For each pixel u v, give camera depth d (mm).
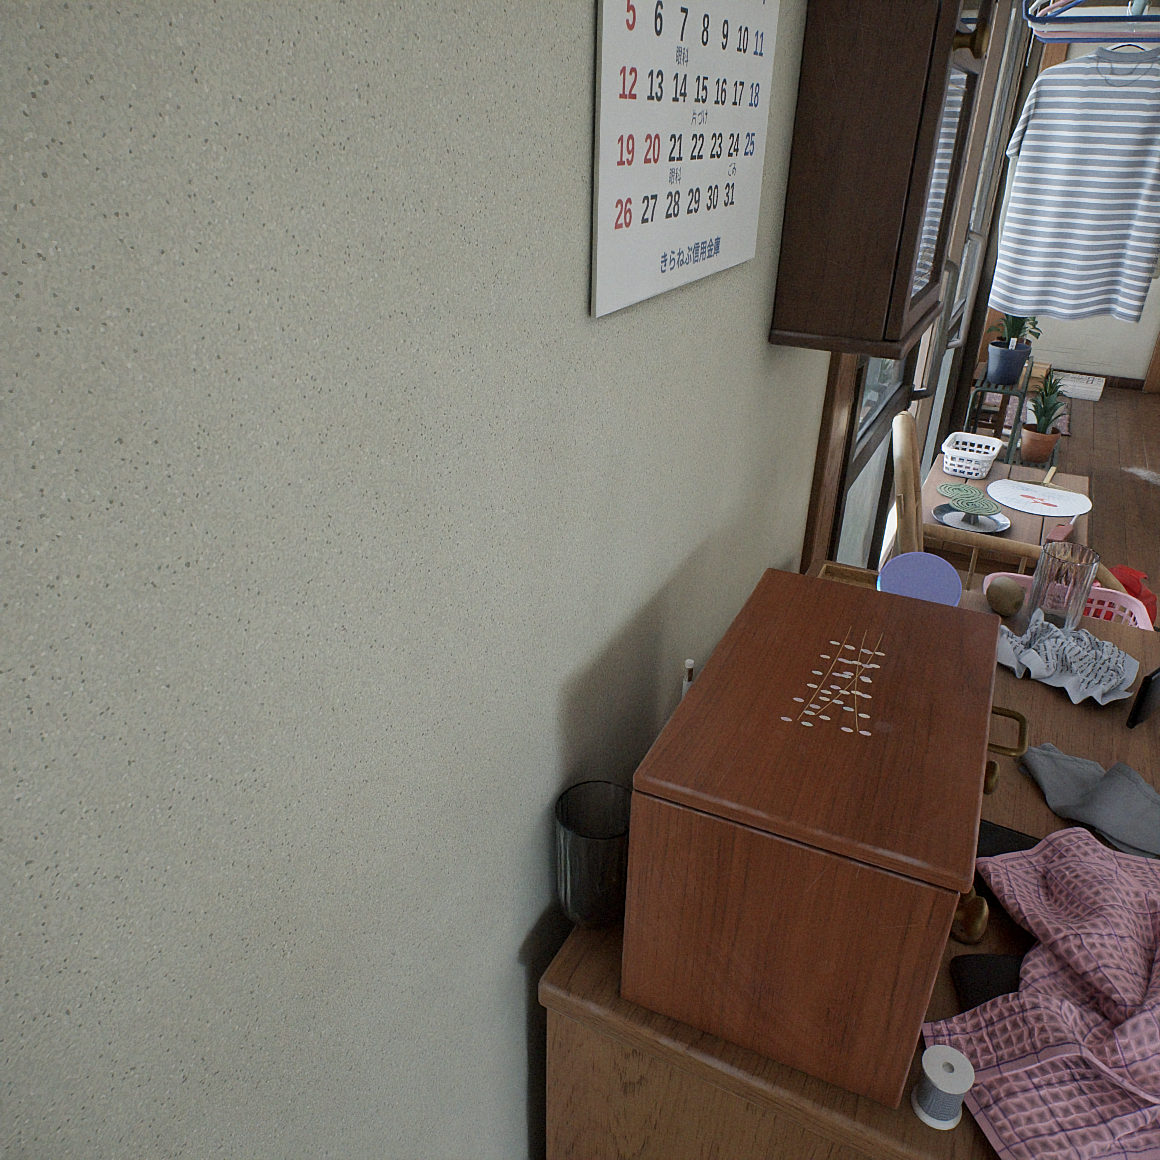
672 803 558
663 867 581
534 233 487
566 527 606
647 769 564
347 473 393
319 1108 490
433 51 382
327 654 409
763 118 759
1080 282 2879
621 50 515
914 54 791
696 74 616
